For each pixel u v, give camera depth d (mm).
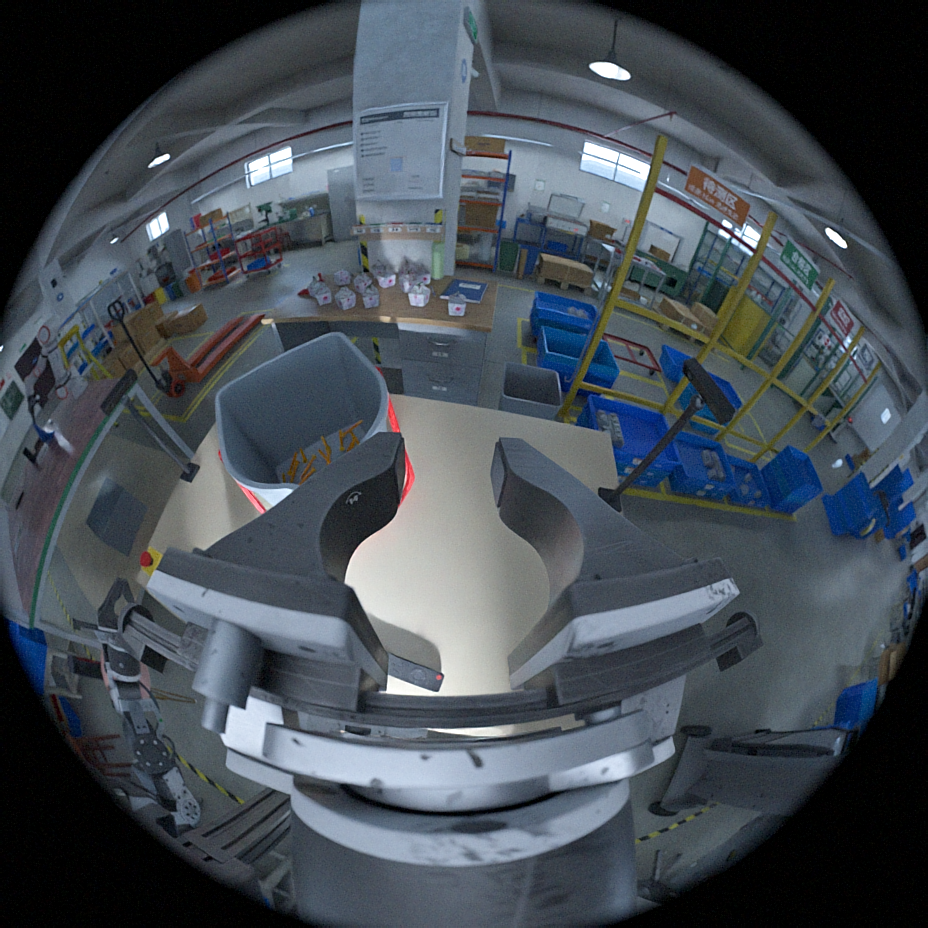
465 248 3323
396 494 89
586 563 55
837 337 583
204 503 554
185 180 2214
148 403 814
